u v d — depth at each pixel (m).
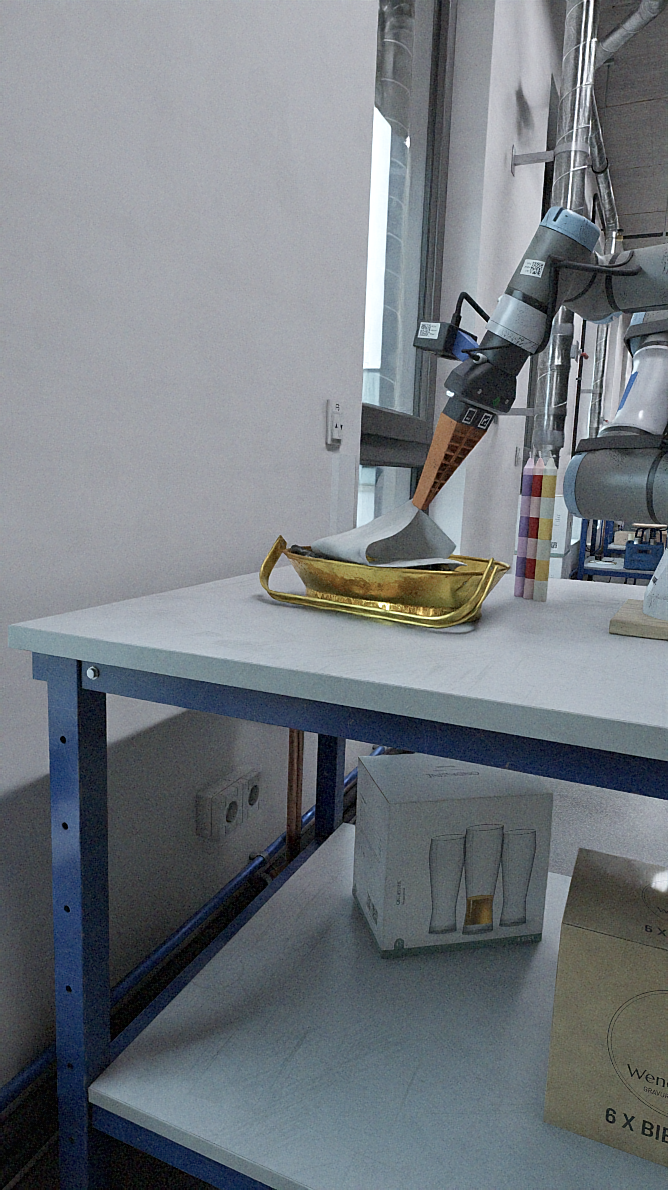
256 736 1.496
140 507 1.096
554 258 0.768
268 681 0.666
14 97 0.828
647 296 0.802
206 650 0.710
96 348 0.982
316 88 1.461
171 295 1.113
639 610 0.925
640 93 4.868
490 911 1.141
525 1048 0.950
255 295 1.329
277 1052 0.928
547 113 3.594
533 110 3.299
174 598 0.982
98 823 0.839
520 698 0.593
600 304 0.842
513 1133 0.826
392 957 1.116
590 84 2.861
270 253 1.363
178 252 1.118
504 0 2.674
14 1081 0.936
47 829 0.985
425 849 1.098
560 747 0.594
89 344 0.969
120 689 0.770
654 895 0.857
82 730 0.800
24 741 0.934
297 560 0.953
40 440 0.910
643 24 3.111
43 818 0.977
